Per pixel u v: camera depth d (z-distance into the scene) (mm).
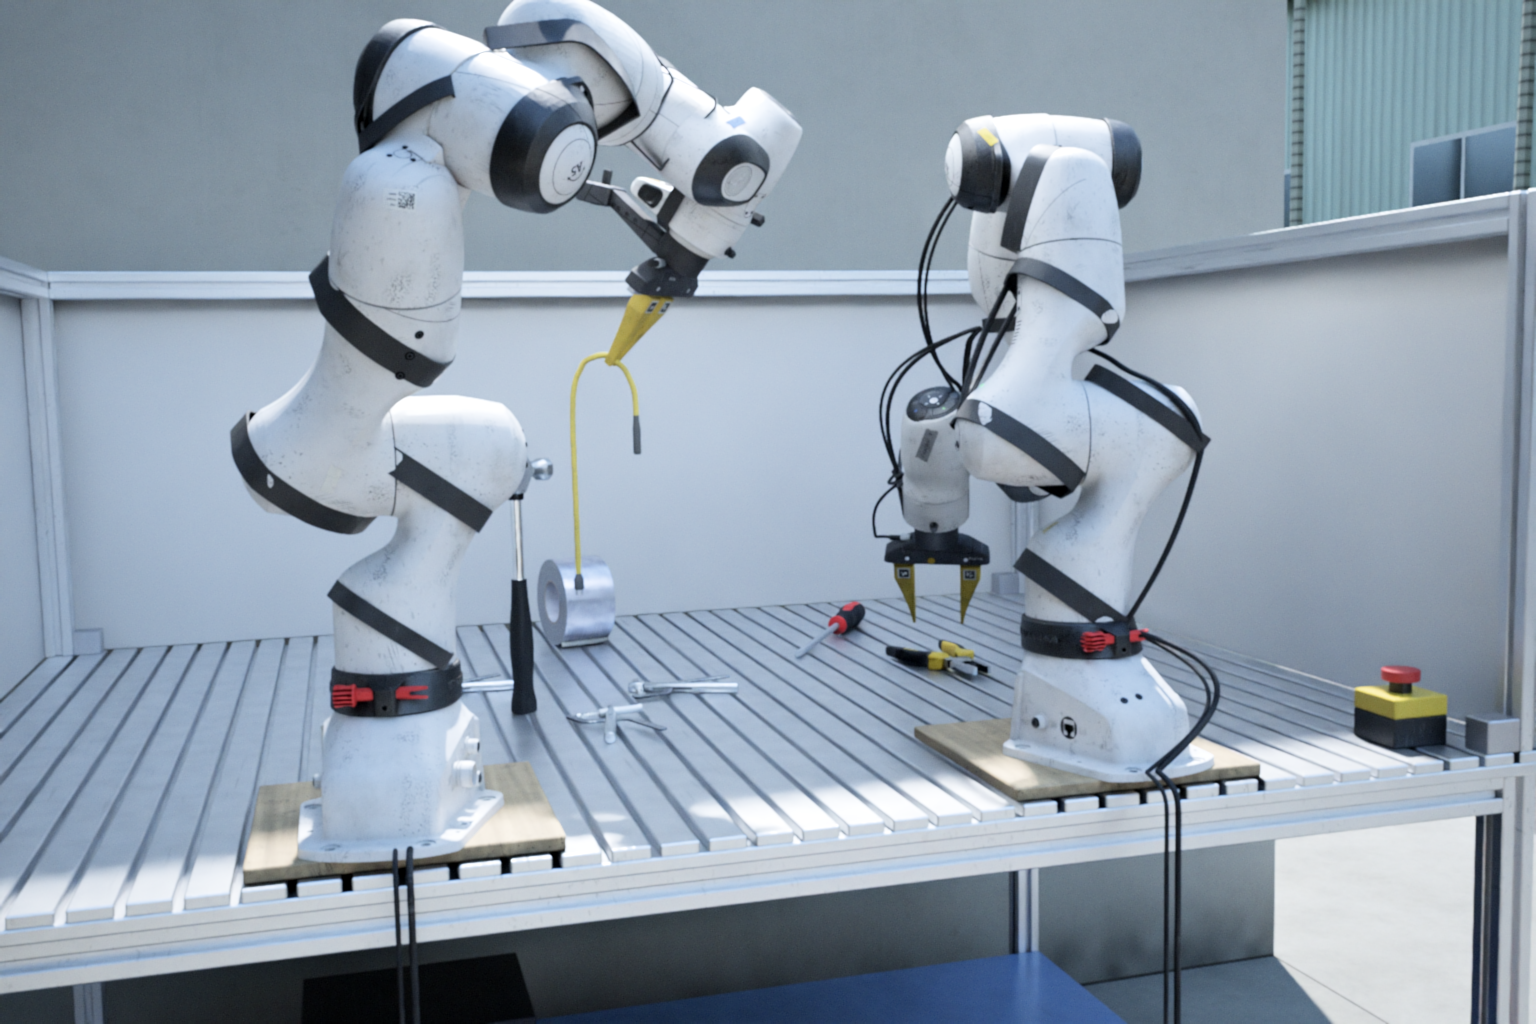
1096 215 1547
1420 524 1781
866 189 2932
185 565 2395
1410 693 1638
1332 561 1943
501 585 2536
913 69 2939
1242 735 1698
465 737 1390
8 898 1246
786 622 2505
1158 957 3289
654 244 1719
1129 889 3252
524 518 2537
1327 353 1933
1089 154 1569
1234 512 2152
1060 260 1542
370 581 1347
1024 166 1580
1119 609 1553
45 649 2313
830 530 2690
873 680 2021
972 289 1841
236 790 1545
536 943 2868
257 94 2587
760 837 1363
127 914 1219
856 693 1943
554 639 2326
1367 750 1626
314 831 1323
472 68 1205
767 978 3017
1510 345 1579
